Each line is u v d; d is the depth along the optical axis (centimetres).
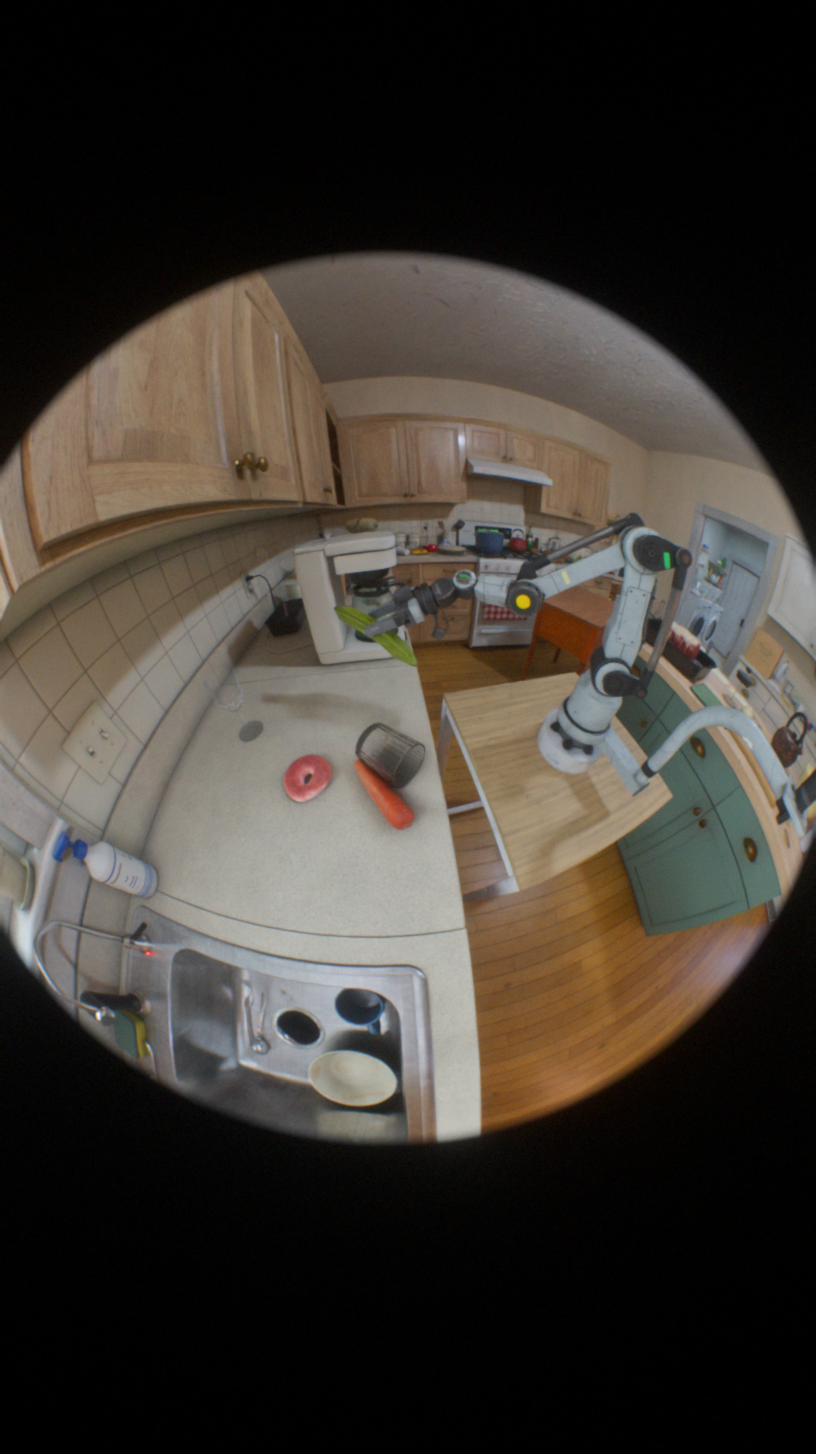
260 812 39.2
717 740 34.8
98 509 7.5
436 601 38.7
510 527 200.3
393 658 71.9
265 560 103.1
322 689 63.9
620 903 63.5
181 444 13.6
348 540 50.2
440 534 215.3
